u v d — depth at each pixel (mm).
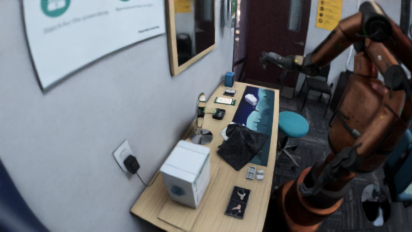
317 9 1826
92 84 349
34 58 179
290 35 2106
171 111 774
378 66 341
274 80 2622
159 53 583
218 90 1361
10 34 112
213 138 919
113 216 478
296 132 1284
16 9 101
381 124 284
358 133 445
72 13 225
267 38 2277
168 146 816
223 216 564
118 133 475
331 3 1650
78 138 333
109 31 339
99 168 412
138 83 519
